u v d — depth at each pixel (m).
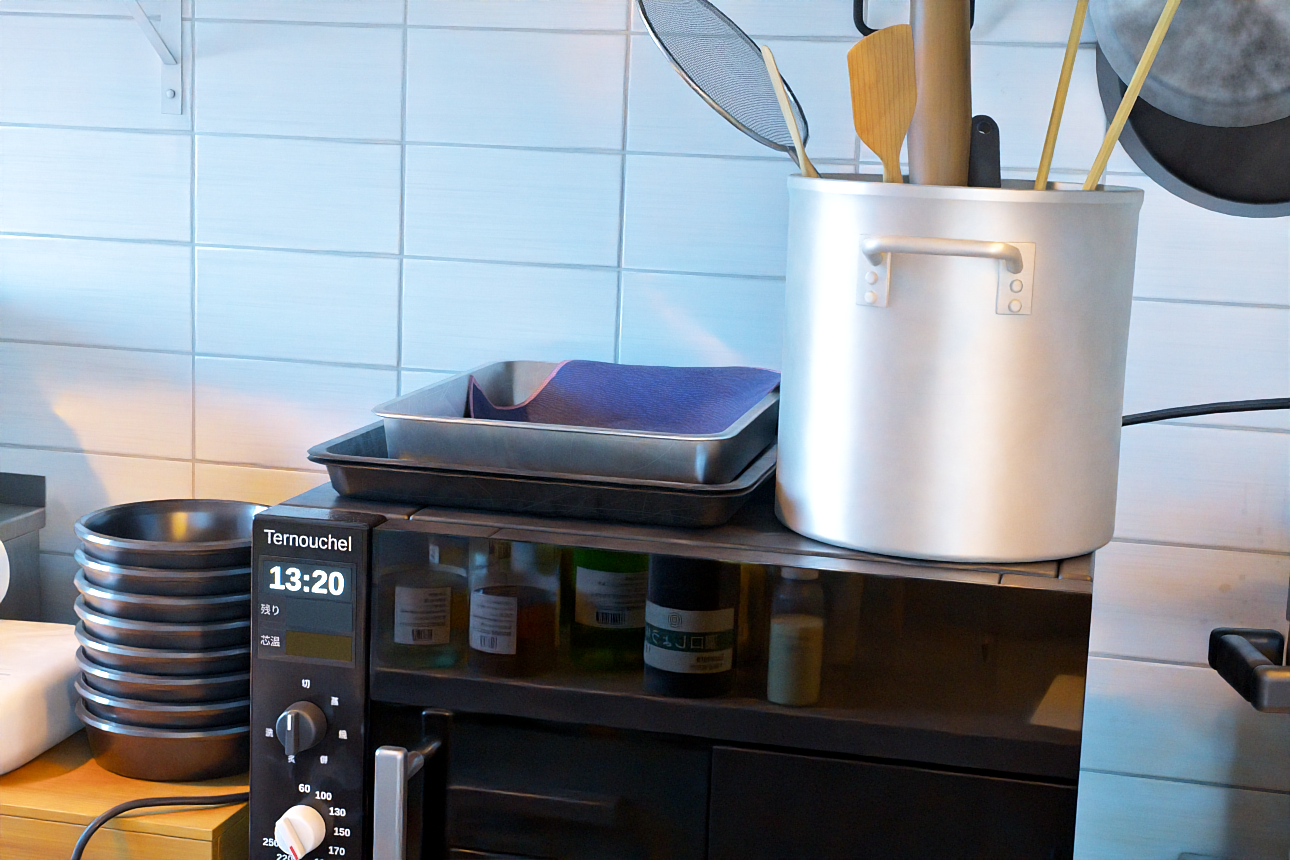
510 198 1.700
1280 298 1.563
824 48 1.619
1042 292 1.082
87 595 1.322
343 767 1.172
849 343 1.110
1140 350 1.594
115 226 1.792
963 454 1.091
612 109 1.667
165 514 1.427
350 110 1.723
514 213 1.701
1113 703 1.640
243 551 1.316
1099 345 1.110
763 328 1.664
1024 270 1.074
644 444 1.192
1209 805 1.634
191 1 1.744
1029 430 1.094
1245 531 1.595
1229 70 1.439
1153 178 1.565
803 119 1.263
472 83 1.693
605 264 1.689
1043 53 1.578
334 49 1.718
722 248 1.662
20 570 1.819
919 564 1.107
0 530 1.773
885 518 1.108
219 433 1.797
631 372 1.473
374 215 1.731
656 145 1.663
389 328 1.743
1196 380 1.587
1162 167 1.522
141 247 1.789
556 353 1.711
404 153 1.718
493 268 1.713
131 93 1.769
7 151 1.806
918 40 1.249
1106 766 1.650
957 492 1.095
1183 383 1.589
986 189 1.066
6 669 1.365
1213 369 1.582
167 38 1.750
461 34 1.689
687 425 1.427
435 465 1.182
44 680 1.365
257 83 1.739
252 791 1.189
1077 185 1.231
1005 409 1.088
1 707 1.314
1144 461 1.606
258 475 1.794
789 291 1.165
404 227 1.728
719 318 1.672
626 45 1.658
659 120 1.659
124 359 1.809
